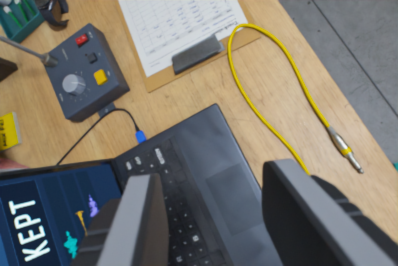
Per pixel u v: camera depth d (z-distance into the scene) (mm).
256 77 403
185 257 386
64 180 338
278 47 398
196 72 431
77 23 509
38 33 533
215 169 387
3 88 545
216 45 406
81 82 428
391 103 1011
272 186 58
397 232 334
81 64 444
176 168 401
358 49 1062
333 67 1081
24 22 541
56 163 490
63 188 331
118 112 464
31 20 513
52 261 279
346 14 1087
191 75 433
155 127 441
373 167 348
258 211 364
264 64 401
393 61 1024
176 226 394
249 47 410
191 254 382
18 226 269
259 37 405
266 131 391
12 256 253
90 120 478
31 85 525
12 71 536
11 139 515
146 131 445
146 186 53
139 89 457
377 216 342
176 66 420
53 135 498
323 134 369
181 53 426
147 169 417
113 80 423
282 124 386
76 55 449
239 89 408
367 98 1035
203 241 381
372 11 1062
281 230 55
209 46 412
